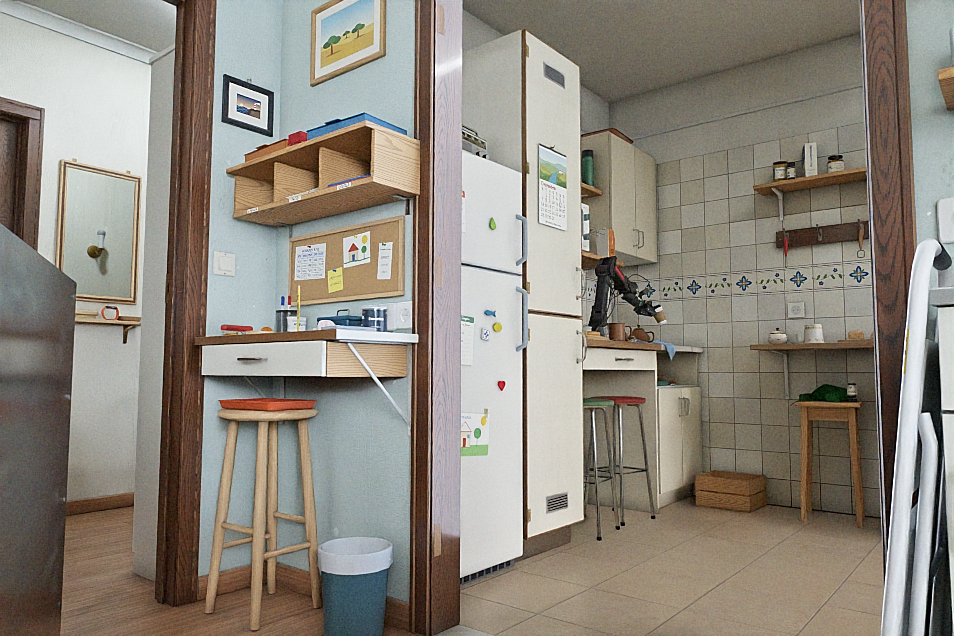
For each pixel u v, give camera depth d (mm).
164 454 2210
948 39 1212
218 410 2294
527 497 2608
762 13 3475
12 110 3373
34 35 3476
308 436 2172
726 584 2385
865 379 3551
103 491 3634
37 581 1007
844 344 3334
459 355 2055
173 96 2344
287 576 2320
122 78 3811
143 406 2531
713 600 2217
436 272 1990
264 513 2002
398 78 2132
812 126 3798
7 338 797
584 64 4057
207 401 2265
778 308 3848
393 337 1913
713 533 3139
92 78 3686
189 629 1956
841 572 2531
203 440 2248
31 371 924
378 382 1902
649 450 3617
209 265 2293
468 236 2407
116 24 3602
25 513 917
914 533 927
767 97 3964
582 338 2987
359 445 2146
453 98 2088
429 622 1909
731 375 3994
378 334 1869
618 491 3717
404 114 2105
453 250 2056
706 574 2502
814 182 3654
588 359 3064
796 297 3791
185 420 2190
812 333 3469
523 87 2733
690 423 3943
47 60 3518
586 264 3738
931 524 876
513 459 2555
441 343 1994
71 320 1219
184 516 2173
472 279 2413
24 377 885
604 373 3815
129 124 3829
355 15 2275
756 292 3931
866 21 1286
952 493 857
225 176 2354
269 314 2466
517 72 2755
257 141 2460
